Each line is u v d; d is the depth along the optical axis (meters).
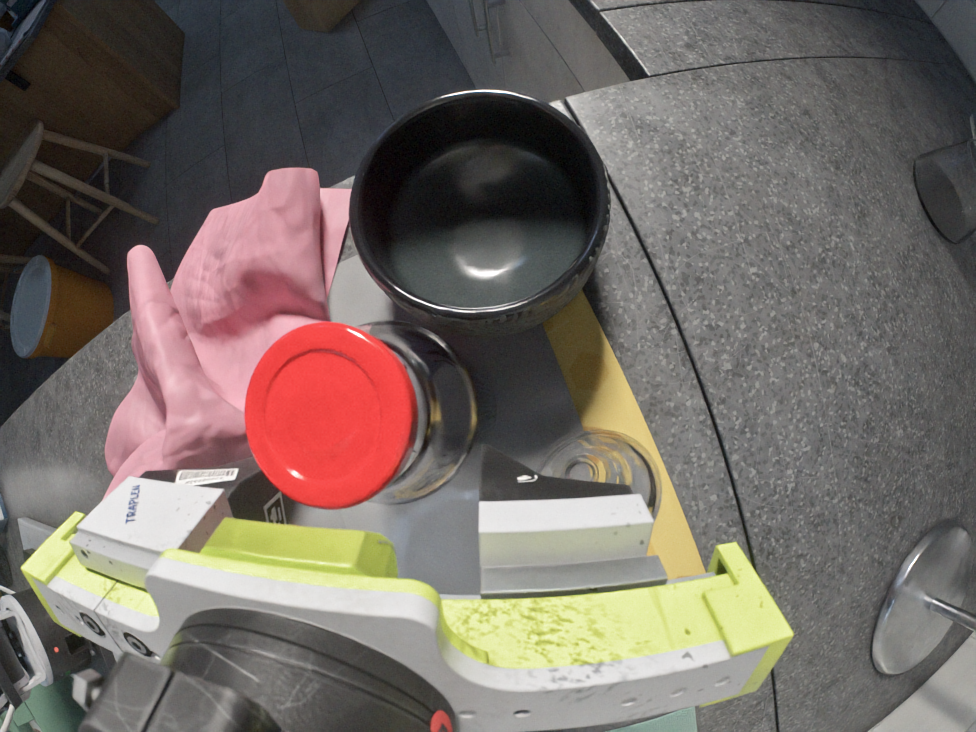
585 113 0.270
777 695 0.224
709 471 0.246
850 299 0.244
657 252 0.259
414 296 0.192
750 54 0.264
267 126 1.313
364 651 0.057
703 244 0.257
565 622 0.078
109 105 1.129
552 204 0.243
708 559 0.241
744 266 0.253
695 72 0.266
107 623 0.064
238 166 1.309
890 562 0.223
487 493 0.109
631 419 0.252
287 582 0.061
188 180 1.330
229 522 0.071
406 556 0.256
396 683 0.055
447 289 0.245
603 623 0.077
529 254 0.249
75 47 0.762
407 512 0.257
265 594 0.058
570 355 0.258
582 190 0.223
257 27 1.383
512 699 0.064
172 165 1.349
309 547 0.067
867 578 0.225
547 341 0.258
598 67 0.386
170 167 1.349
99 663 0.240
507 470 0.128
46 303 0.952
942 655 0.198
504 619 0.080
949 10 0.195
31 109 0.826
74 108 1.004
